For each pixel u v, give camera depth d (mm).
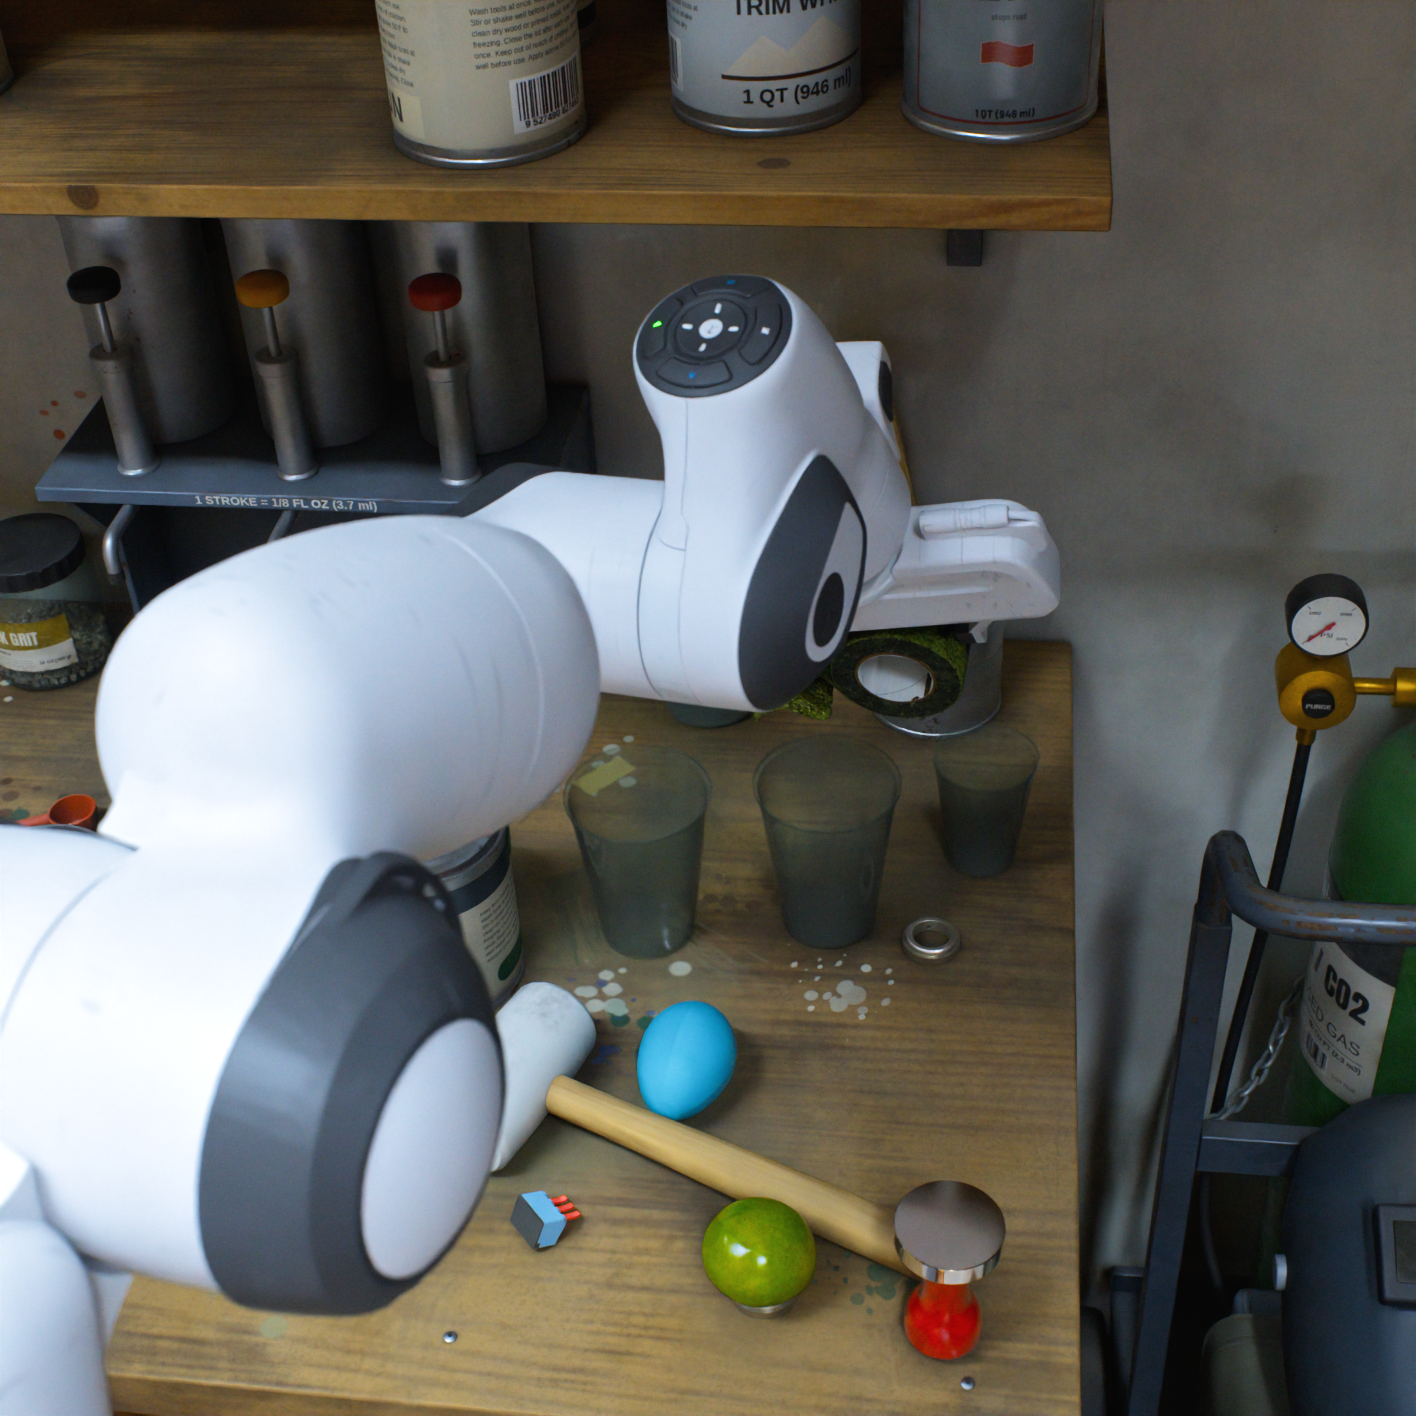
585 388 1508
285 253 1361
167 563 1654
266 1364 1116
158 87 1202
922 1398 1081
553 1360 1110
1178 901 1760
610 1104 1202
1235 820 1697
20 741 1564
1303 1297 1430
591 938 1366
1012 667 1580
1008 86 1062
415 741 582
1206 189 1369
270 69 1217
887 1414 1074
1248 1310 1588
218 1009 507
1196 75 1323
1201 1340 1969
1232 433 1478
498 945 1295
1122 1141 1956
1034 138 1080
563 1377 1101
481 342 1386
